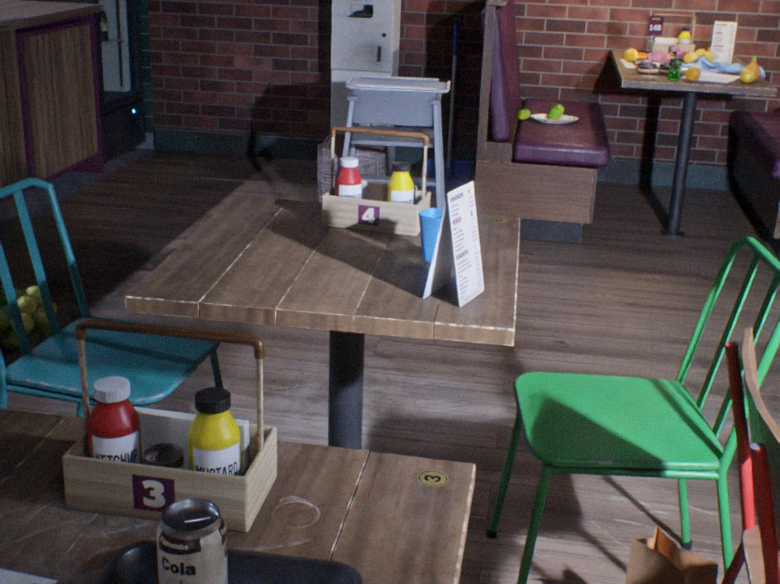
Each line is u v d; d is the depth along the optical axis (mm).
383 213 2195
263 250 2068
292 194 5300
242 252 2053
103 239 4488
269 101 5978
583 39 5547
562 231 4653
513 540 2408
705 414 3059
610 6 5466
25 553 1080
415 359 3375
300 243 2119
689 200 5430
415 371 3286
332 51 5479
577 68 5603
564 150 4513
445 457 2769
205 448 1108
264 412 2985
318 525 1145
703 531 2468
